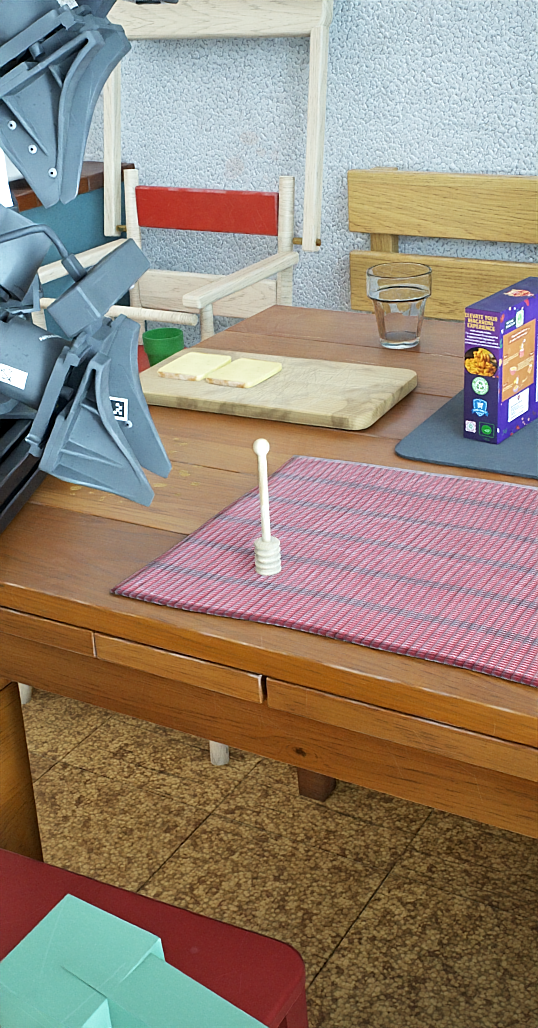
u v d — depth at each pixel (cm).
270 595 92.4
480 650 83.7
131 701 105.2
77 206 215.1
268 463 117.0
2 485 105.3
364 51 195.3
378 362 143.2
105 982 32.5
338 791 191.8
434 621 87.7
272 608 90.6
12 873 110.4
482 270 194.6
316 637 87.1
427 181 193.3
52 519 107.9
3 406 119.5
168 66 214.0
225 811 188.8
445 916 166.1
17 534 105.5
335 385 131.6
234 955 100.0
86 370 85.8
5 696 117.3
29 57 86.5
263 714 97.8
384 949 161.2
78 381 90.6
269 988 96.6
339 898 170.3
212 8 196.3
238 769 198.3
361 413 123.4
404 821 184.4
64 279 215.5
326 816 186.4
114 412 95.3
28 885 108.8
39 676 110.1
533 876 172.2
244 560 98.2
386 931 164.1
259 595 92.5
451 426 122.3
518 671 81.1
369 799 189.6
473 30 185.4
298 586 93.6
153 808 190.3
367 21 193.1
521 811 88.6
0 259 89.3
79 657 106.3
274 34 192.2
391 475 111.9
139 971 32.8
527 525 101.3
